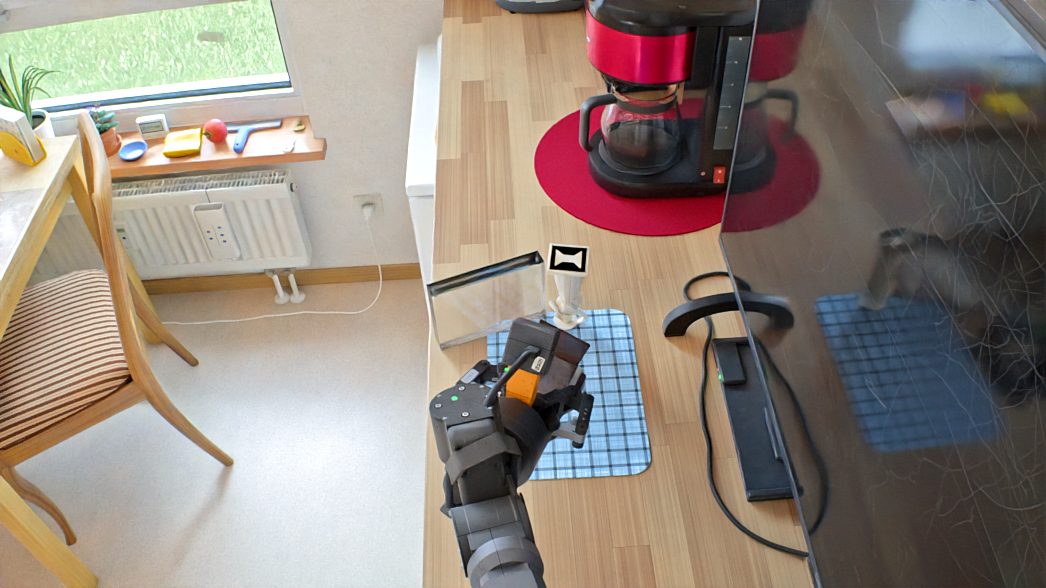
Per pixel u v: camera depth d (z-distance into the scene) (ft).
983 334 1.568
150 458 7.062
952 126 1.634
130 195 7.191
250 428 7.273
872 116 2.027
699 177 4.150
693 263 3.946
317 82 6.807
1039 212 1.351
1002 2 1.394
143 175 7.380
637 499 3.092
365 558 6.389
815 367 2.567
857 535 2.258
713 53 3.615
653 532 2.994
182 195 7.174
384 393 7.509
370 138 7.258
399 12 6.389
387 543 6.477
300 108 7.436
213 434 7.234
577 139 4.638
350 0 6.284
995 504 1.531
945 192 1.689
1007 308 1.475
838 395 2.381
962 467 1.665
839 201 2.293
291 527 6.586
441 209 4.273
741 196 3.305
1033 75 1.328
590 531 3.007
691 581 2.854
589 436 3.290
